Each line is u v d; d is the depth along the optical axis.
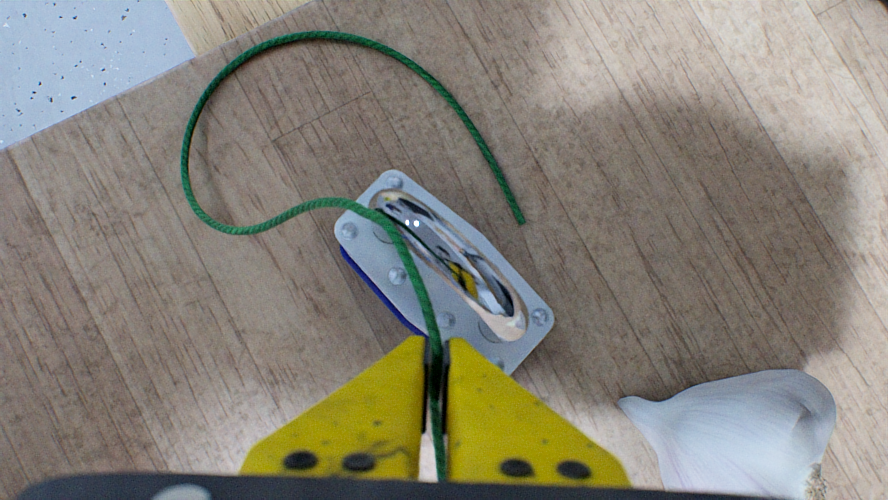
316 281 0.272
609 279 0.279
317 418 0.116
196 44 0.435
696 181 0.285
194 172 0.275
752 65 0.293
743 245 0.283
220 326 0.268
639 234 0.281
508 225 0.279
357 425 0.114
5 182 0.271
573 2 0.292
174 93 0.278
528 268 0.277
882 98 0.294
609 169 0.284
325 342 0.270
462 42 0.287
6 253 0.267
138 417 0.263
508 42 0.288
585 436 0.115
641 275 0.280
